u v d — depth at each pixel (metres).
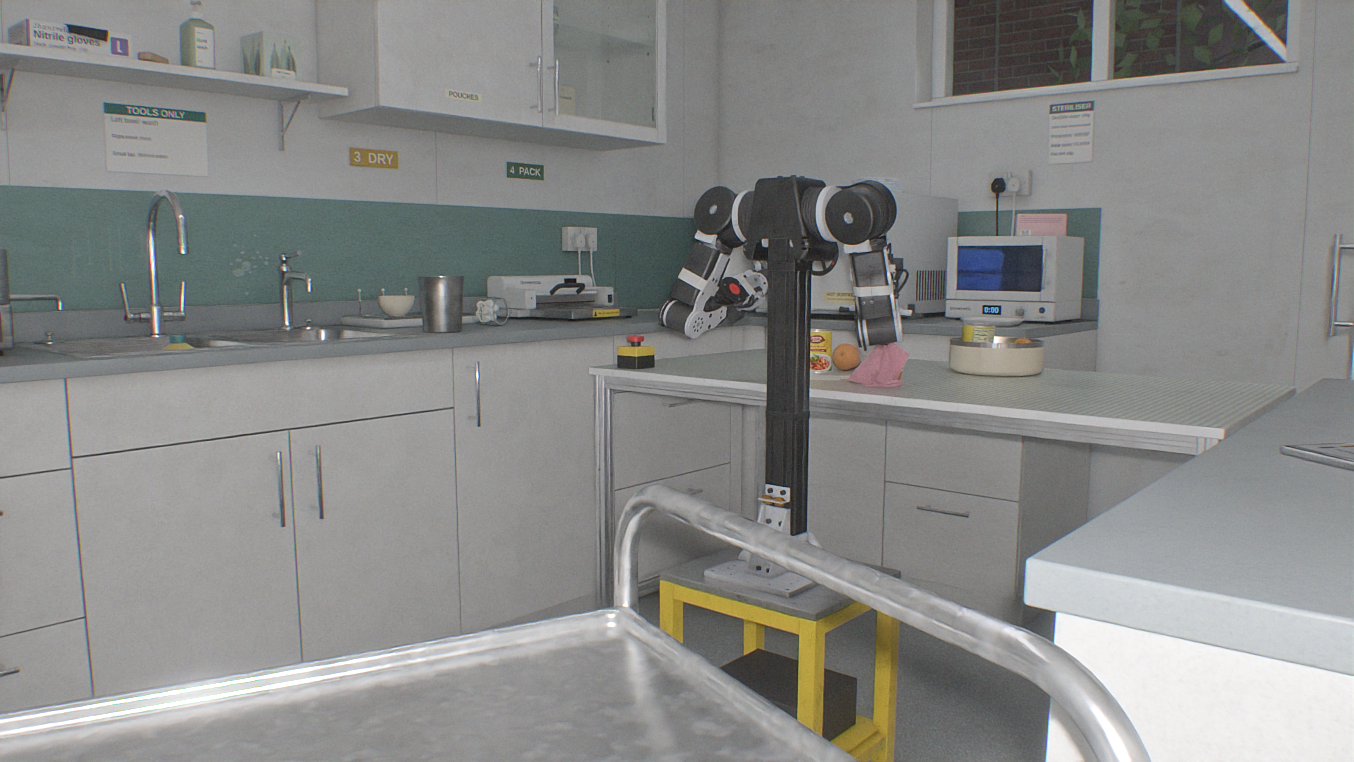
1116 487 3.239
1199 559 0.583
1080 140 3.205
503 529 2.660
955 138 3.495
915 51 3.561
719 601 1.854
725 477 3.392
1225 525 0.659
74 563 1.845
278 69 2.541
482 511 2.600
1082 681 0.461
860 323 1.814
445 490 2.503
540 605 2.785
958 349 2.346
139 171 2.445
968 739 2.224
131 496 1.918
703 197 1.958
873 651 2.748
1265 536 0.631
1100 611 0.562
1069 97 3.217
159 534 1.966
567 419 2.806
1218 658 0.523
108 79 2.350
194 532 2.021
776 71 3.964
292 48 2.567
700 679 0.771
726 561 2.016
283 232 2.754
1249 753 0.516
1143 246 3.112
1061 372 2.387
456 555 2.546
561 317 3.102
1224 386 2.111
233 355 2.035
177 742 0.663
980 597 3.002
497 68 2.882
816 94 3.853
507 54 2.905
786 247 1.852
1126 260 3.151
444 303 2.542
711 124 4.144
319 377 2.211
